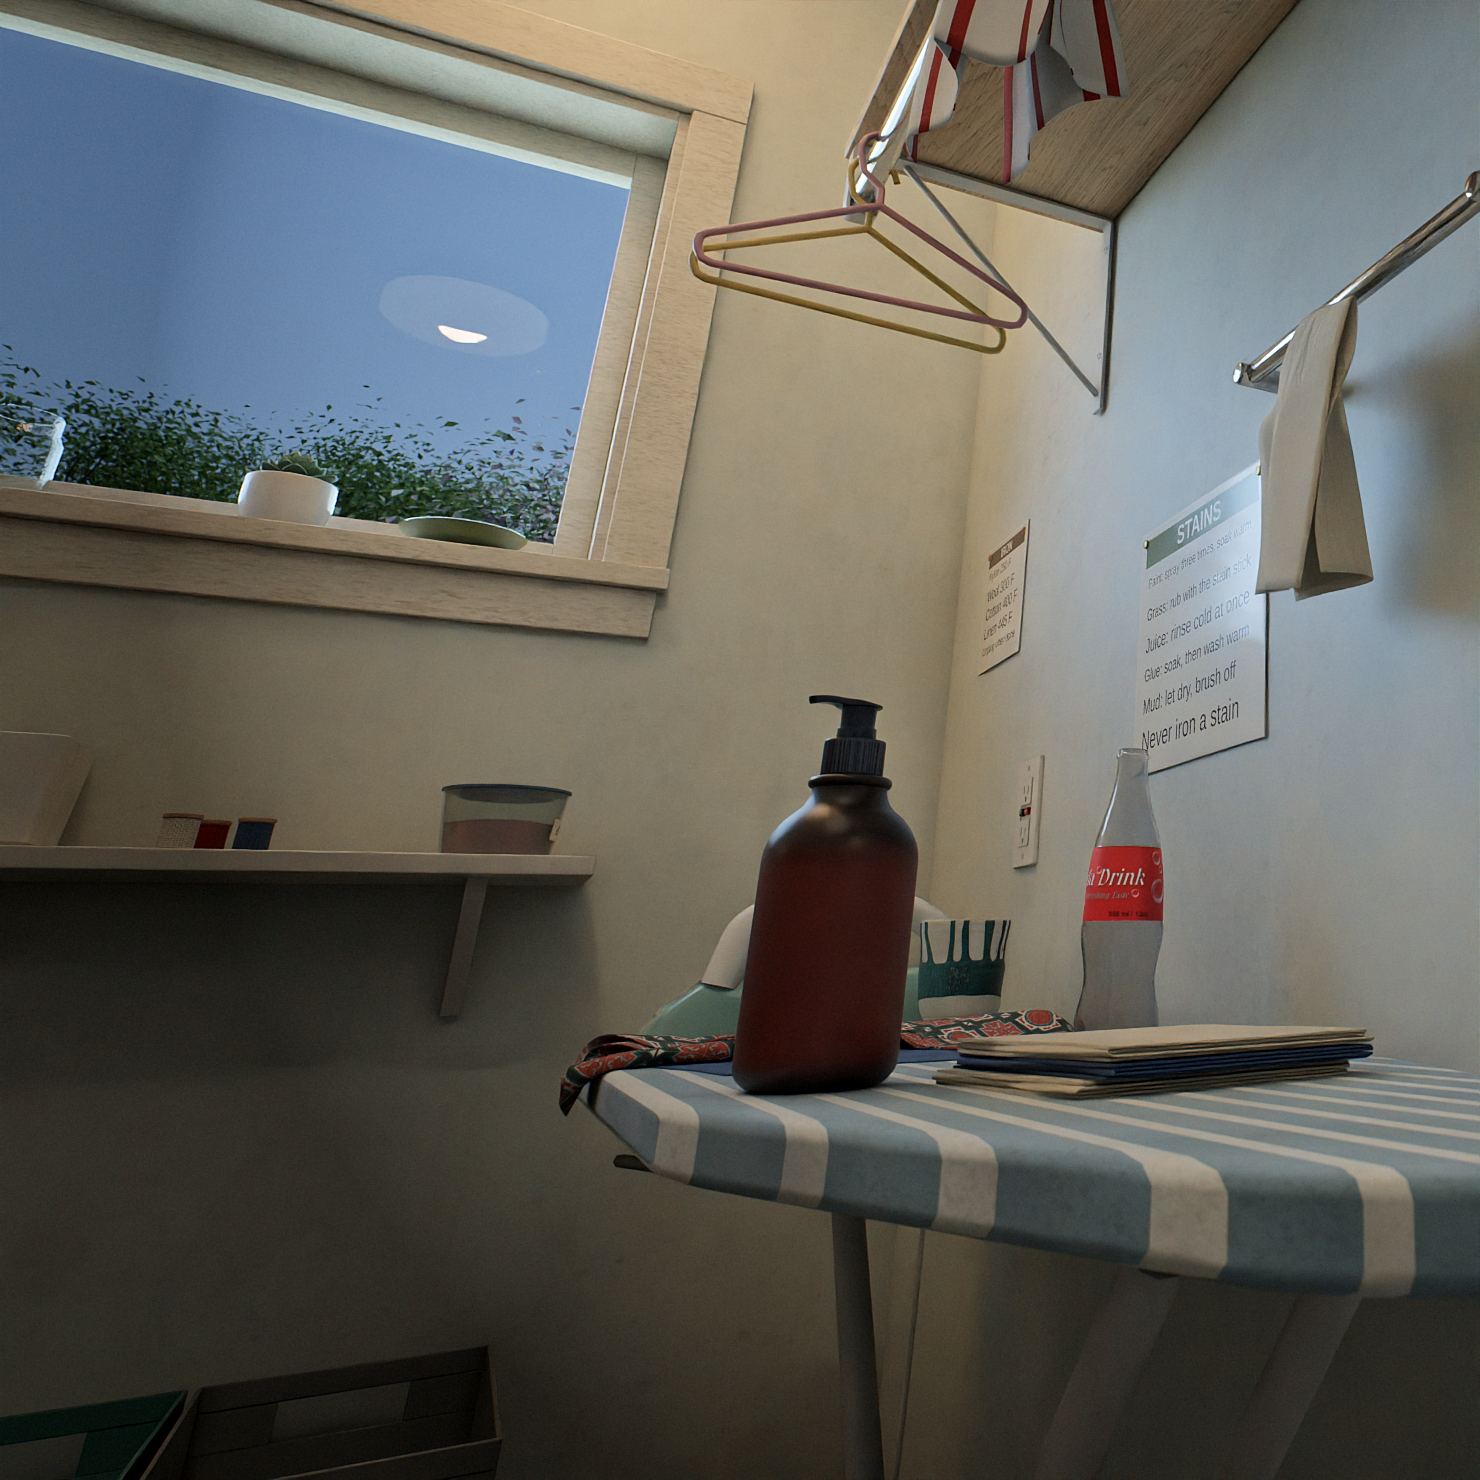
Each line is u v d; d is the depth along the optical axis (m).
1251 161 1.237
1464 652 0.813
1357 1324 0.782
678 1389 1.406
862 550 1.790
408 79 1.730
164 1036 1.270
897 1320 1.502
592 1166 1.423
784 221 1.217
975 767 1.632
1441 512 0.862
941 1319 1.381
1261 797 0.998
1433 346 0.907
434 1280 1.324
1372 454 0.950
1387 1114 0.462
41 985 1.234
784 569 1.725
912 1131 0.455
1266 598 1.047
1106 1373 0.472
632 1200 1.433
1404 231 0.969
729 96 1.865
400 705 1.452
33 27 1.557
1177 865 1.100
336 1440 1.222
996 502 1.768
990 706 1.625
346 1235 1.298
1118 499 1.376
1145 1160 0.377
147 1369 1.198
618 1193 1.428
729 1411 1.424
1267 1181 0.346
